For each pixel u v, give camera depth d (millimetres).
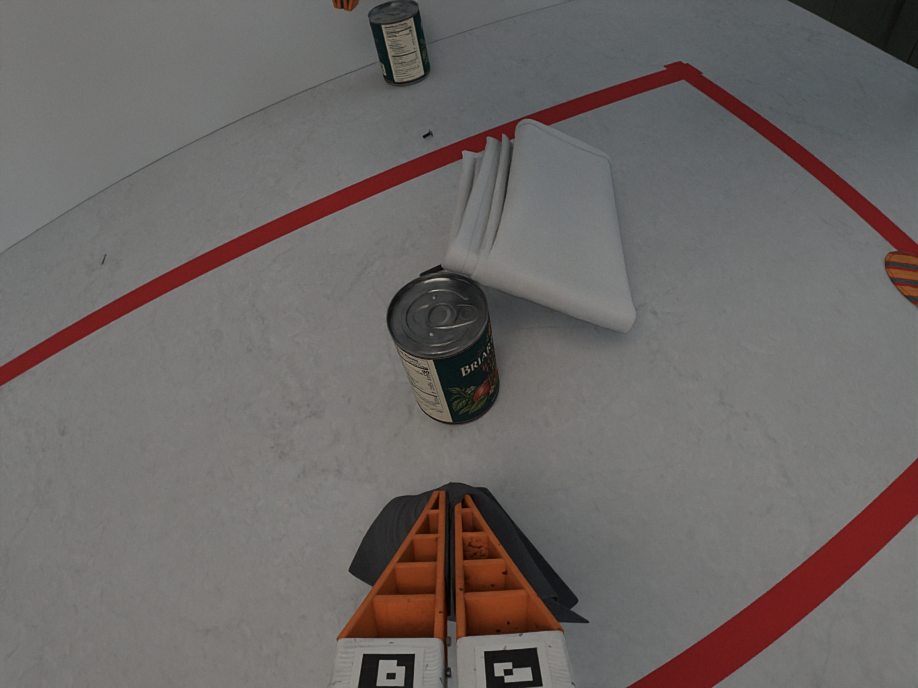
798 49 707
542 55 742
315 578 382
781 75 666
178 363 512
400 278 533
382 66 724
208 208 644
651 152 594
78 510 432
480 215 406
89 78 599
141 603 379
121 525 420
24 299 613
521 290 367
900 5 1590
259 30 674
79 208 706
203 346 520
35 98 576
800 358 427
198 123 728
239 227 613
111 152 688
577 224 428
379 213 590
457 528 167
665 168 576
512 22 816
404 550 156
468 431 435
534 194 424
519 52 754
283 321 523
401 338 370
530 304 496
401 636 137
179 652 355
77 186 692
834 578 324
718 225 521
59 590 388
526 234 388
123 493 438
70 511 432
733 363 435
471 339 358
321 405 465
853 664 288
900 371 402
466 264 363
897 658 284
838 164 553
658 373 440
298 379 483
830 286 462
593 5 829
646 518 376
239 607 373
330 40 733
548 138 510
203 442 458
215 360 508
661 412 421
